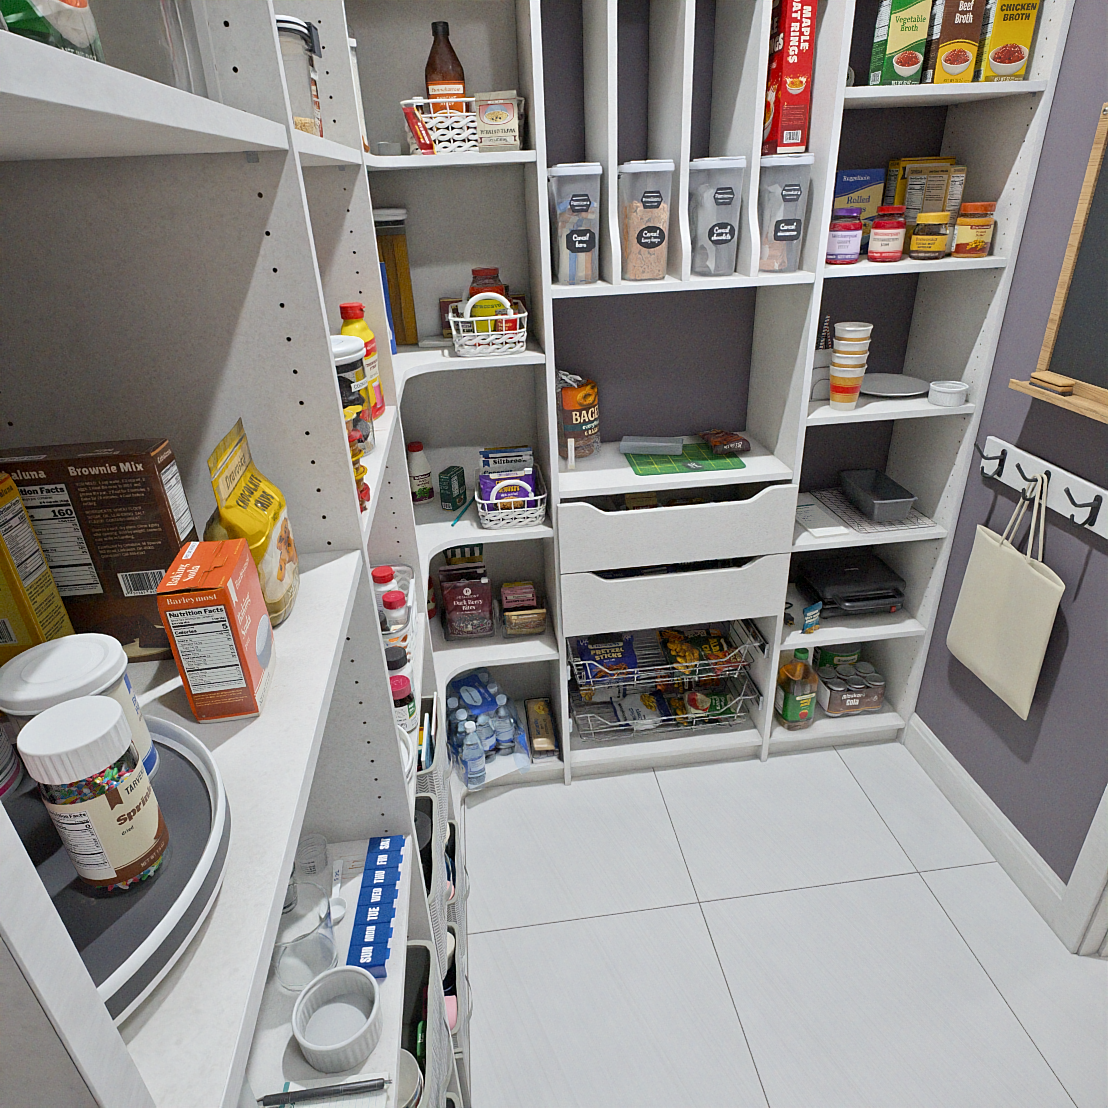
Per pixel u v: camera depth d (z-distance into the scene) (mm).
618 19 1743
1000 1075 1540
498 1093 1549
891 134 1926
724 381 2168
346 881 977
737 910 1908
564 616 2017
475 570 2179
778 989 1721
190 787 475
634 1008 1695
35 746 357
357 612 878
